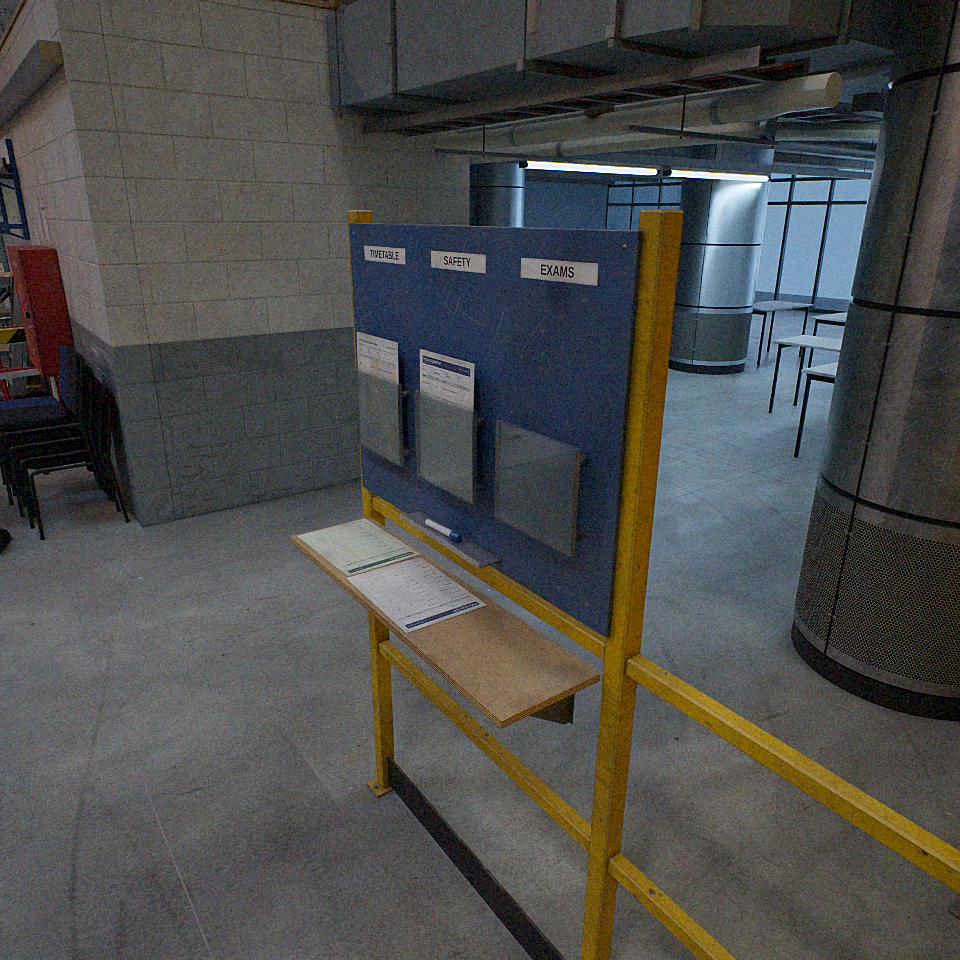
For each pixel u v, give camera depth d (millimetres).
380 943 1956
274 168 4381
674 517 4751
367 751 2656
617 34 2622
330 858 2213
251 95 4192
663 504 4965
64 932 1978
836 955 1935
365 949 1940
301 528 4535
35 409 4377
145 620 3496
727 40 2652
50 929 1986
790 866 2199
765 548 4317
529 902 2077
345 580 1746
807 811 2404
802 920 2031
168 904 2061
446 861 2206
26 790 2463
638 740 2723
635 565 1281
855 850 2257
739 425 6872
